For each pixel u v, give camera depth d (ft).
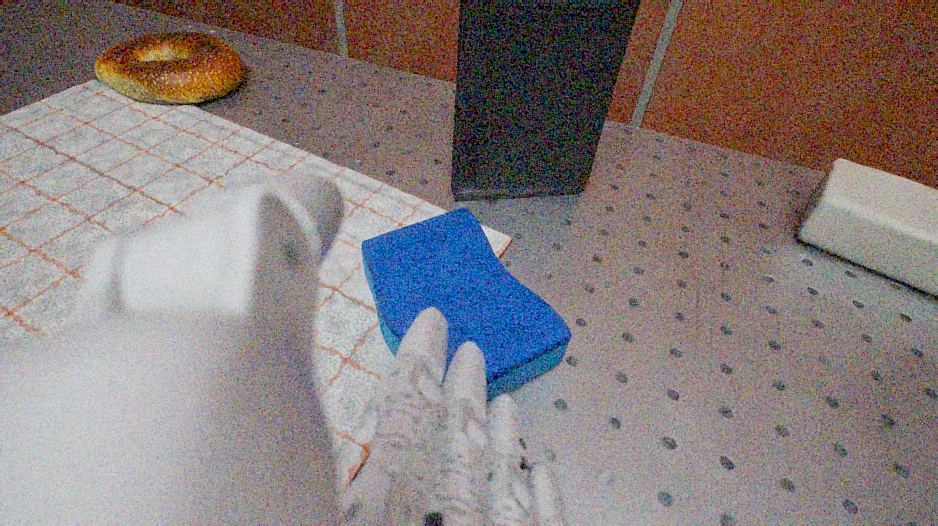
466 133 0.980
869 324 0.939
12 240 0.917
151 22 1.622
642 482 0.705
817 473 0.732
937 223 0.968
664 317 0.916
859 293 0.994
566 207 1.116
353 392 0.755
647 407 0.787
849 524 0.685
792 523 0.681
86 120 1.195
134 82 1.219
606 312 0.915
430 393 0.405
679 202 1.157
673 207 1.143
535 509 0.440
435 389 0.410
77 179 1.046
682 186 1.201
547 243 1.031
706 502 0.692
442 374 0.442
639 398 0.797
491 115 0.949
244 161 1.128
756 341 0.892
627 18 0.858
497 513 0.403
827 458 0.749
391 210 1.047
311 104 1.342
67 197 1.006
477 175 1.045
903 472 0.750
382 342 0.820
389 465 0.301
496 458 0.459
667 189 1.189
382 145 1.233
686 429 0.766
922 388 0.848
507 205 1.106
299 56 1.530
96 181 1.046
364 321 0.847
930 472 0.745
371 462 0.315
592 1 0.827
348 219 1.019
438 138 1.271
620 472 0.713
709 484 0.710
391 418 0.350
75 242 0.924
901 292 1.004
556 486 0.512
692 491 0.701
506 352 0.721
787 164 1.301
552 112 0.966
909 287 1.015
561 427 0.754
